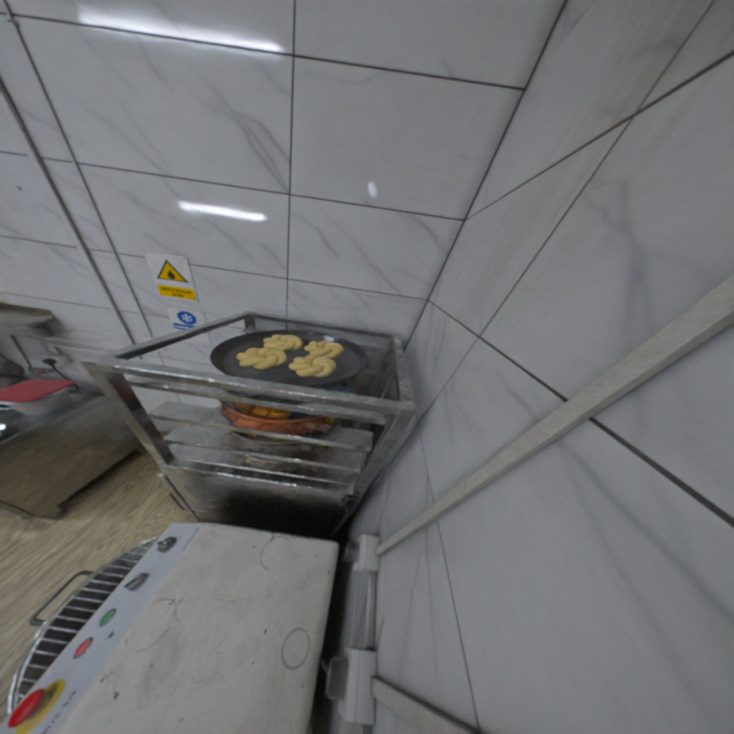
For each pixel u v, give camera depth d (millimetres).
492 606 178
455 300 475
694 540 95
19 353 1108
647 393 125
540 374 201
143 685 412
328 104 484
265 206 613
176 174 588
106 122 537
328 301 772
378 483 649
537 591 149
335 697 314
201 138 538
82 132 553
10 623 833
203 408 531
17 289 868
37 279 831
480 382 290
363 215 604
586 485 140
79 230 703
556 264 222
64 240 728
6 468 896
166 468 604
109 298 841
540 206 277
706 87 141
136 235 696
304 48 440
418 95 463
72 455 1112
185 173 584
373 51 434
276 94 482
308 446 601
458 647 198
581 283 188
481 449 248
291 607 530
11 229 722
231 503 738
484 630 179
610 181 190
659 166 155
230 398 427
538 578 151
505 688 151
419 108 474
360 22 415
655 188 153
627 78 204
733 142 121
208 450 658
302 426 521
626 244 161
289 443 587
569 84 294
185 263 734
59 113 535
